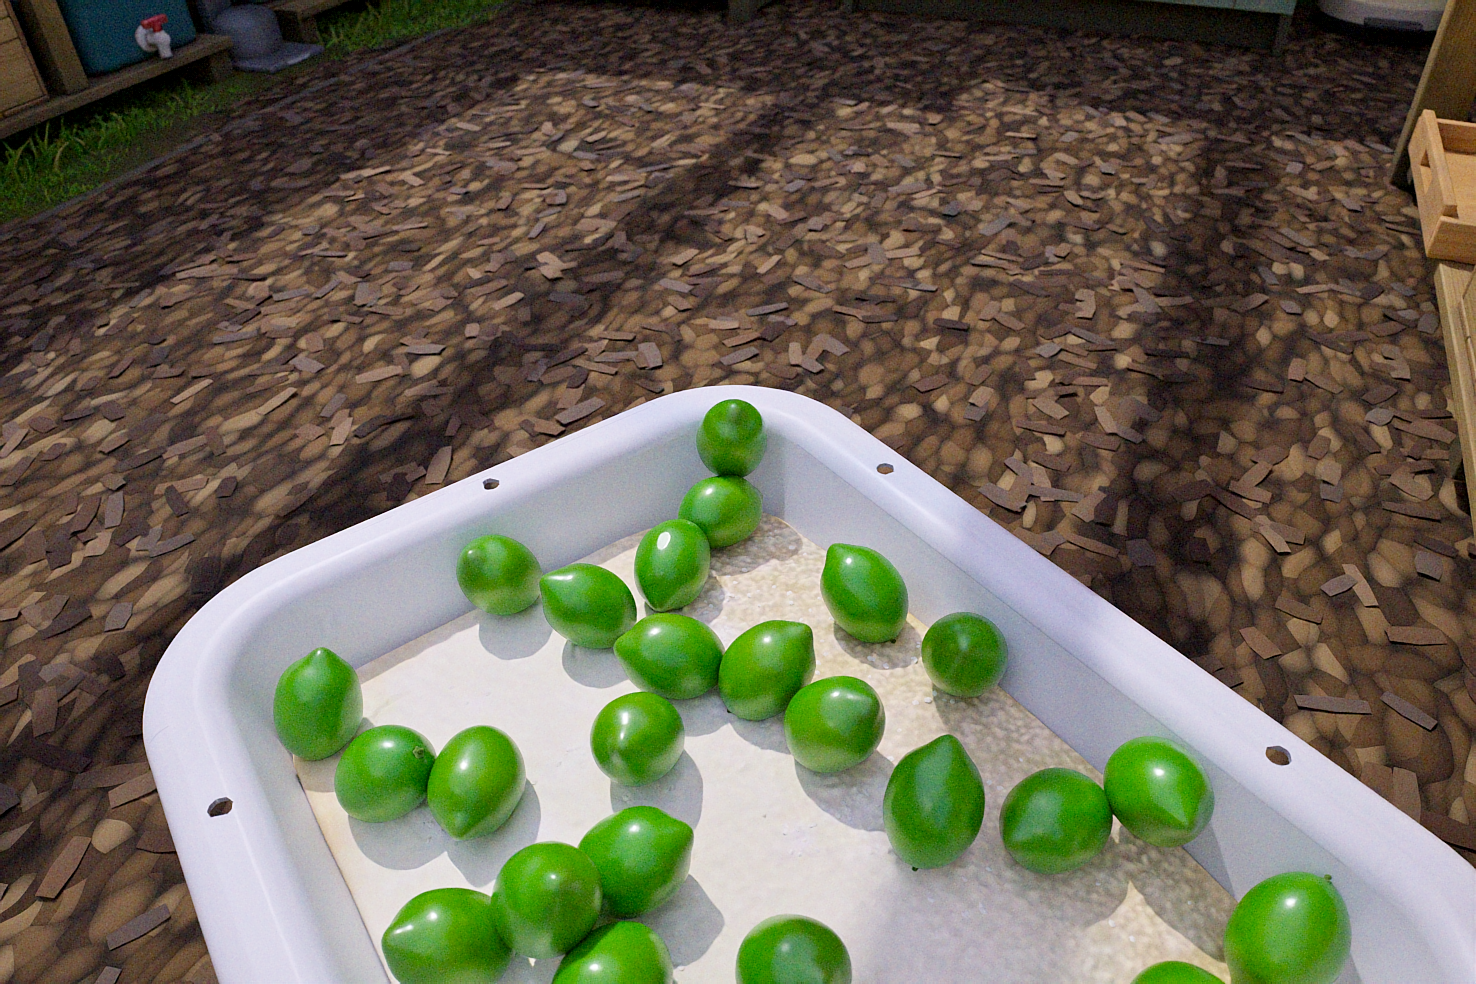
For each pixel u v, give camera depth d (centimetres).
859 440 65.4
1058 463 85.7
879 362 99.0
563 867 40.6
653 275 114.6
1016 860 46.5
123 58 163.9
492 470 64.3
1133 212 123.3
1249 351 98.5
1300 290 107.1
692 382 97.5
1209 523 79.5
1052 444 88.0
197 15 201.1
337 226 128.4
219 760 47.7
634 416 68.3
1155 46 175.2
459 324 107.7
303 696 52.0
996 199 127.3
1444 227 94.6
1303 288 107.5
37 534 83.1
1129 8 178.1
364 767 48.4
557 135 149.6
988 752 52.7
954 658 51.7
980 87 159.6
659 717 49.3
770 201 129.0
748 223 124.2
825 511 66.1
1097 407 91.8
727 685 53.1
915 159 138.1
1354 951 42.9
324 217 130.7
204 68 177.8
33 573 79.8
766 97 159.7
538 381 98.6
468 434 92.2
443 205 132.0
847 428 66.4
